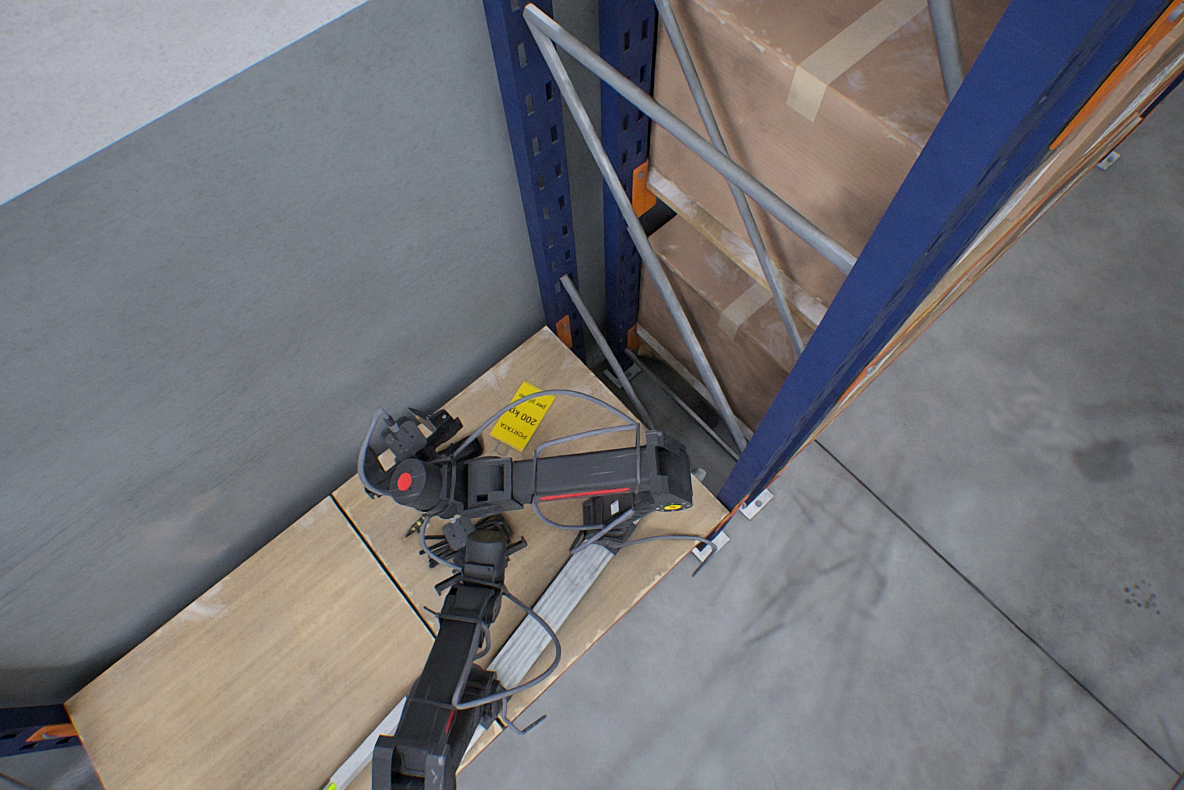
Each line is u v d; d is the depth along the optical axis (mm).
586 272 1467
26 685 1090
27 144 555
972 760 1529
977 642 1631
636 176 1162
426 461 917
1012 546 1723
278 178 748
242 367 921
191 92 617
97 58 546
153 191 657
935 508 1765
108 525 955
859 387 1671
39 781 1351
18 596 929
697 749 1543
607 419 1339
